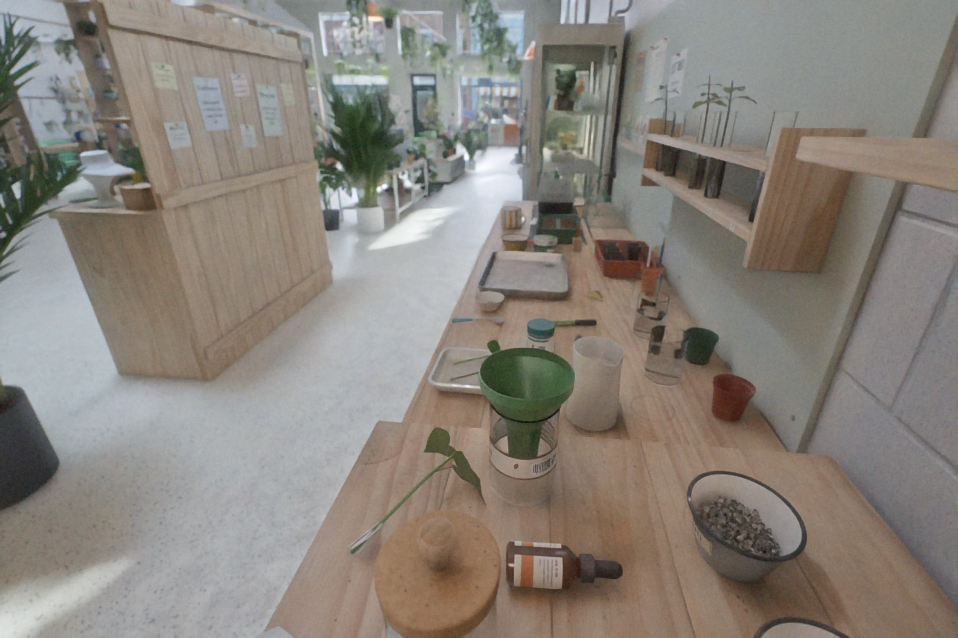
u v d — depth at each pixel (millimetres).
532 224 1970
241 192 2531
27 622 1257
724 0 1002
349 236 5091
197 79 2169
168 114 2014
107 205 2125
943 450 433
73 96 9723
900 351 489
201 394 2262
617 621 385
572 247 1627
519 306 1153
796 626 332
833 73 608
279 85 2840
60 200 6846
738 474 465
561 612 391
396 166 5844
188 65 2112
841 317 568
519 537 460
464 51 16683
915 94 471
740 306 849
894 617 390
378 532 463
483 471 543
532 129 2430
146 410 2139
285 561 1434
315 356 2621
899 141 327
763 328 760
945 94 450
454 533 279
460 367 869
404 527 313
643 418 737
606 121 2392
